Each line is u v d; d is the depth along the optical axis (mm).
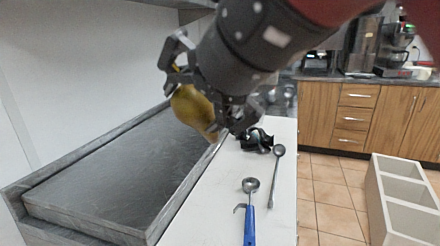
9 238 577
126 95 923
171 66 274
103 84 803
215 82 201
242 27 148
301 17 126
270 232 508
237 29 151
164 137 846
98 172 640
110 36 810
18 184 559
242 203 565
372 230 1497
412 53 2419
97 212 498
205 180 691
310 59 2746
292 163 769
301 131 2447
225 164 772
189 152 738
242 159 800
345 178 2127
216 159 803
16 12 539
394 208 1422
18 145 570
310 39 142
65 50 657
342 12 121
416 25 78
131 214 490
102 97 805
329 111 2270
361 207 1781
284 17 129
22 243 607
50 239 550
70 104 690
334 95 2197
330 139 2397
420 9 72
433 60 76
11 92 542
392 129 2144
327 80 2160
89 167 665
